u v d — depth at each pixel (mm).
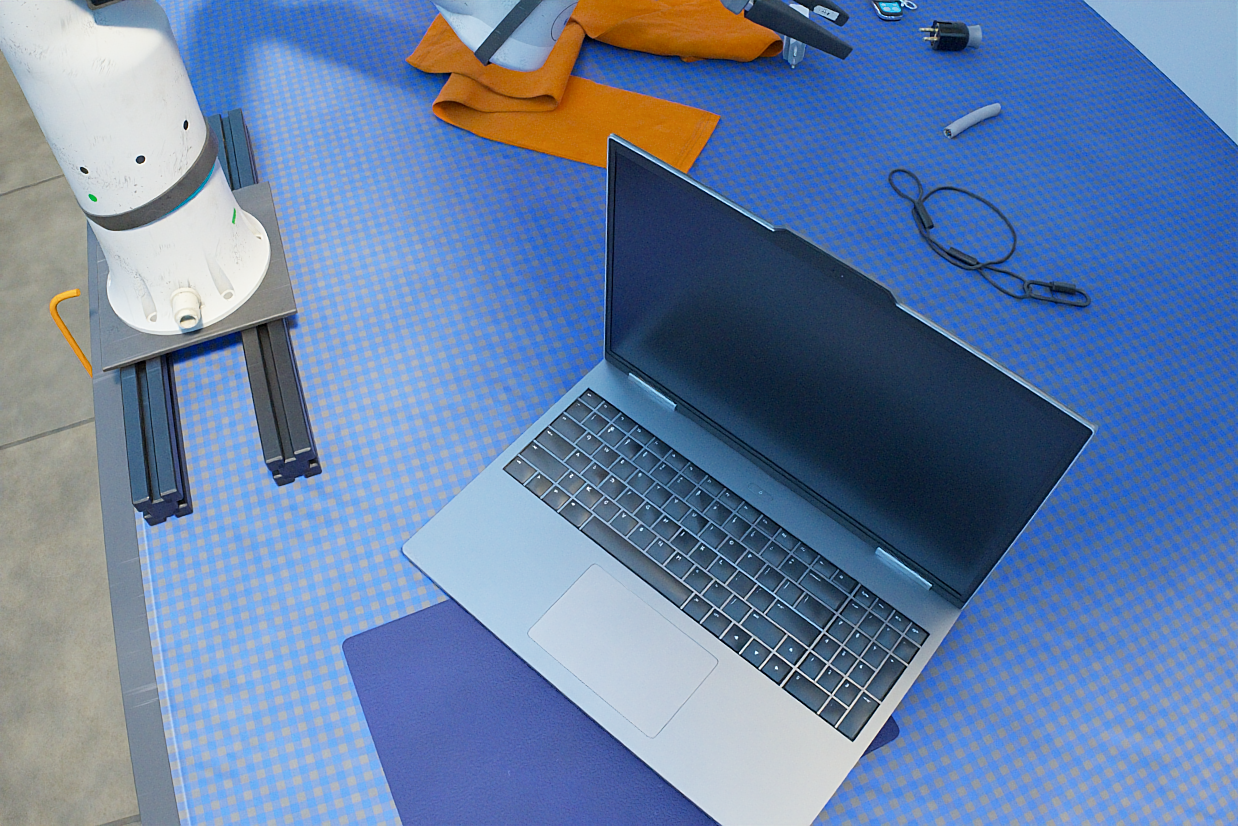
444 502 786
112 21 629
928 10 1198
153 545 761
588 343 878
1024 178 1012
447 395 846
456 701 688
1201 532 764
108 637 1464
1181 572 743
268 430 777
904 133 1050
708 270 661
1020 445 555
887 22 1178
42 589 1508
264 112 1074
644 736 656
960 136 1050
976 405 562
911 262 937
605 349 824
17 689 1407
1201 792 639
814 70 1114
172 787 653
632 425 801
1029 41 1166
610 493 765
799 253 586
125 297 818
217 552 759
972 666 703
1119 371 862
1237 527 766
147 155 698
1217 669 694
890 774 659
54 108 641
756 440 755
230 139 997
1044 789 648
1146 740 664
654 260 696
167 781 655
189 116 721
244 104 1084
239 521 775
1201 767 650
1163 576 742
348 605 734
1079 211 985
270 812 643
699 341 723
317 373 860
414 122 1057
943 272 930
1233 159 1047
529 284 919
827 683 676
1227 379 857
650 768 650
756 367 694
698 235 644
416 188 996
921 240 955
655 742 654
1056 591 737
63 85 624
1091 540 762
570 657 690
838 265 569
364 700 688
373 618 728
